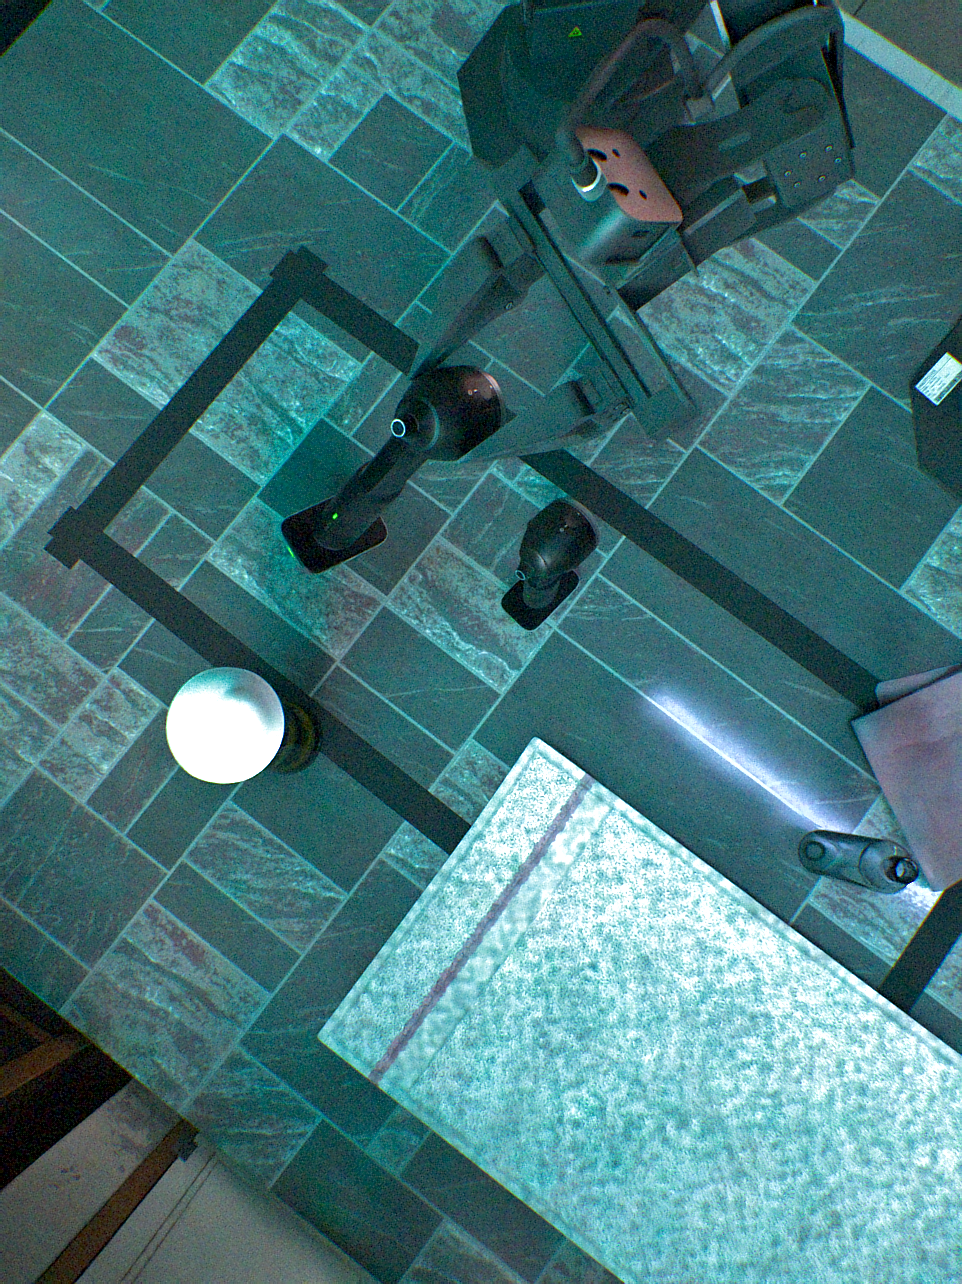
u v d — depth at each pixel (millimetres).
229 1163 1380
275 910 865
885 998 856
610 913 861
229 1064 848
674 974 854
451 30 973
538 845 868
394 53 970
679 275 482
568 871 865
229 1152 839
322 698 889
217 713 658
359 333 933
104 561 904
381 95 964
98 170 953
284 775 880
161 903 865
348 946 861
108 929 862
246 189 951
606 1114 840
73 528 908
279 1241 1299
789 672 893
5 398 924
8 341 931
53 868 869
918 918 865
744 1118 839
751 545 908
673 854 868
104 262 941
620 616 899
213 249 943
